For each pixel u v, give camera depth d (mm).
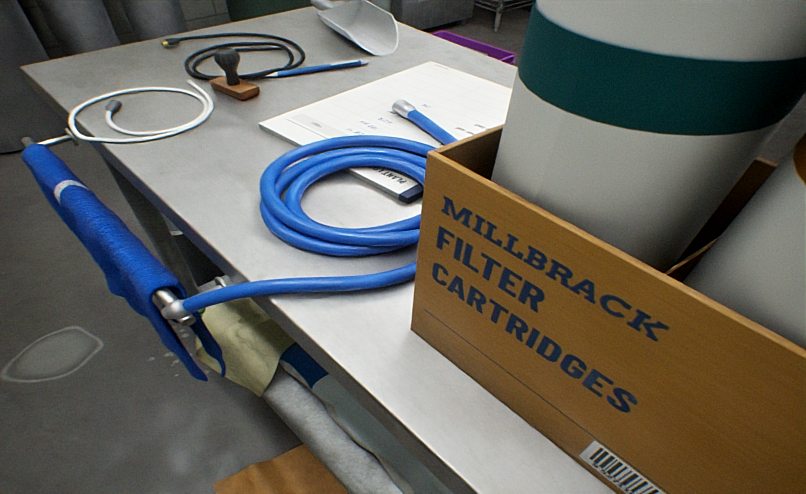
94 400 1285
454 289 325
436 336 385
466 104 669
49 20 2144
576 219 234
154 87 700
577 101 195
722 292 208
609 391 268
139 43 819
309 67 744
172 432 1227
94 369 1350
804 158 171
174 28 2376
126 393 1300
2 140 2019
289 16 912
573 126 203
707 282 219
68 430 1227
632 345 236
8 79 1892
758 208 193
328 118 639
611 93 185
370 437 884
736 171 215
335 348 400
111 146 603
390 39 808
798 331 183
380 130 620
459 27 3107
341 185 553
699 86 173
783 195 178
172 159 585
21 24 1886
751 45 161
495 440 348
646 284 210
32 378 1328
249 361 1075
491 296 299
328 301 435
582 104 194
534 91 211
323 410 1030
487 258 280
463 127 627
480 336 335
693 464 252
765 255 185
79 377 1332
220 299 437
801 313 179
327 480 1146
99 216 605
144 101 682
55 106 710
